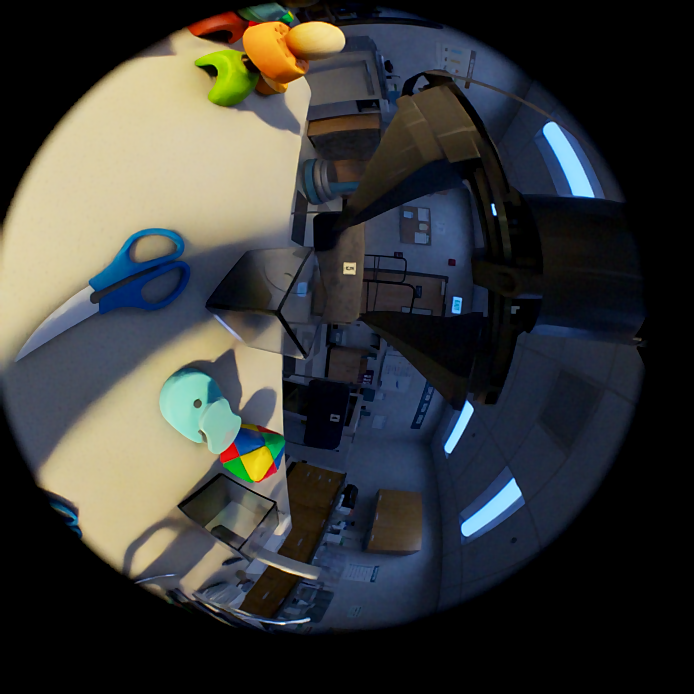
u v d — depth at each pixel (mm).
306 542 956
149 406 88
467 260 2688
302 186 1664
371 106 1064
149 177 62
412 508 1471
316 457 1083
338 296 796
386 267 3230
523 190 910
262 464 144
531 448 639
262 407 241
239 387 193
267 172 175
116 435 56
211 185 114
